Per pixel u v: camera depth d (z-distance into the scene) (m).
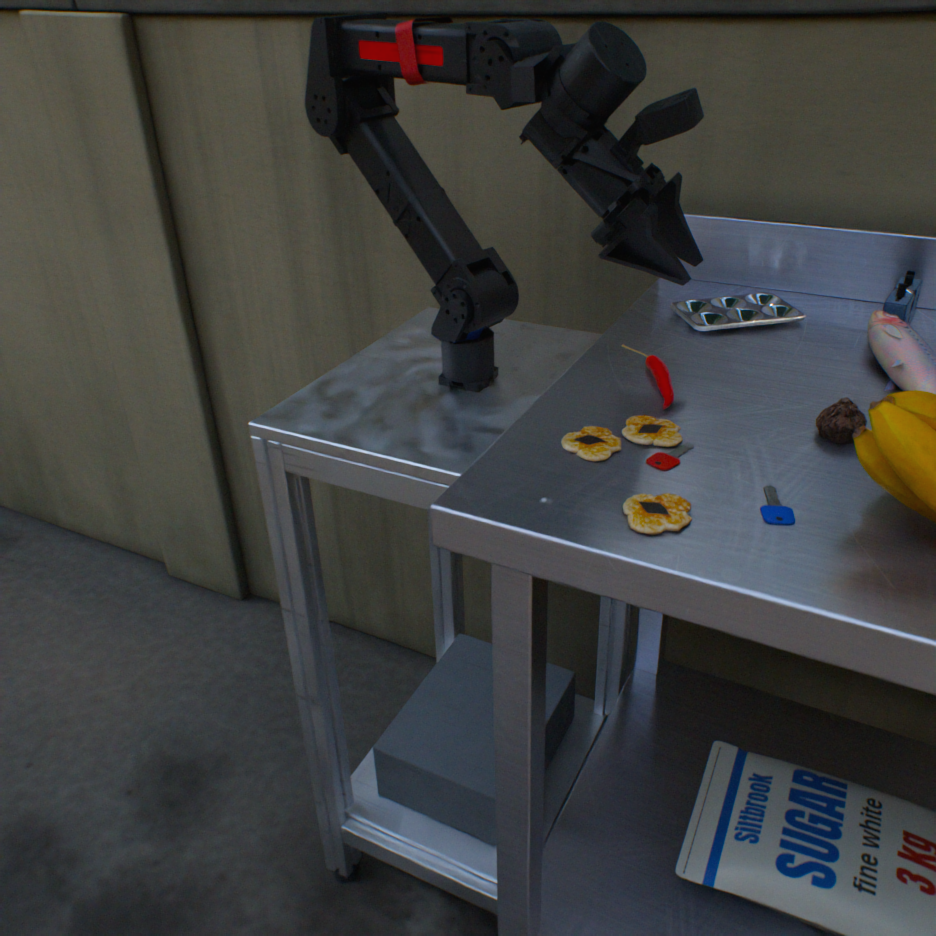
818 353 0.875
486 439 0.885
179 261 1.537
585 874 1.043
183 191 1.466
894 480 0.581
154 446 1.791
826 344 0.894
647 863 1.053
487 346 0.969
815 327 0.934
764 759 1.112
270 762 1.527
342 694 1.661
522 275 1.239
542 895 1.021
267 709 1.634
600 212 0.793
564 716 1.339
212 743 1.568
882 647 0.528
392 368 1.046
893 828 1.011
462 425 0.913
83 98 1.434
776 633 0.559
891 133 0.948
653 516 0.621
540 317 1.257
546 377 1.012
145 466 1.839
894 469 0.560
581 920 0.994
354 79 0.946
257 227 1.428
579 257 1.185
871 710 1.309
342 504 1.650
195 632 1.828
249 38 1.268
